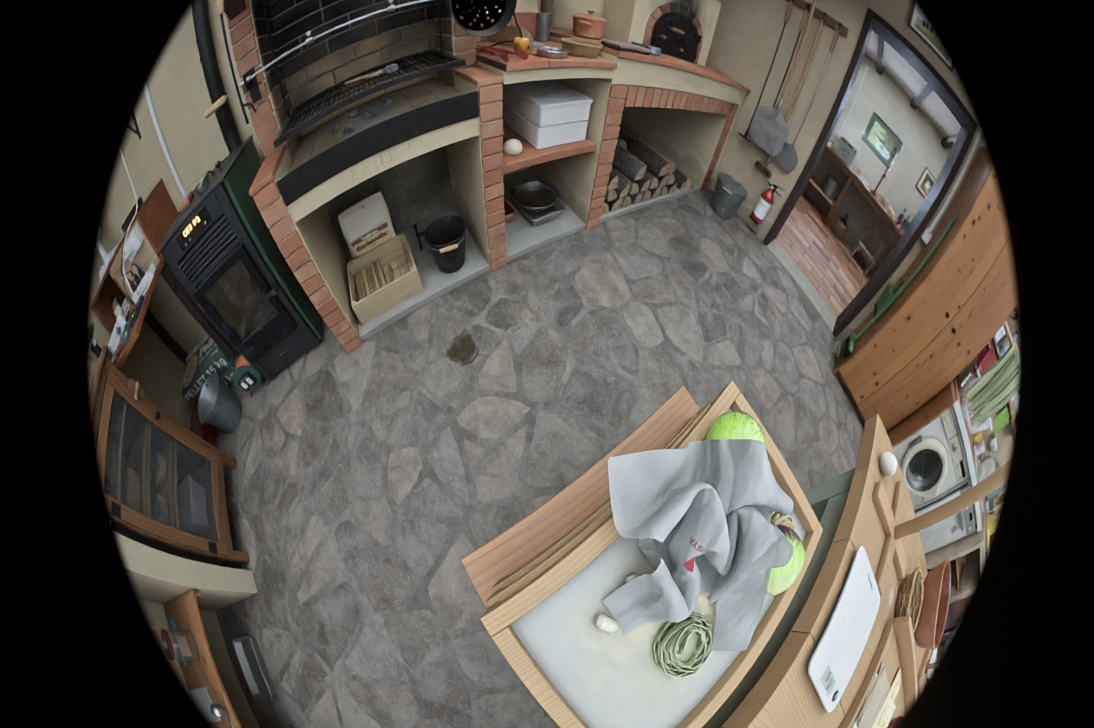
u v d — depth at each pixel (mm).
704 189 2200
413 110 700
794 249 2081
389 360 1195
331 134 740
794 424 1228
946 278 422
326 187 673
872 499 273
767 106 1404
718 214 2036
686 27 1081
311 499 853
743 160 1837
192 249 401
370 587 755
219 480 623
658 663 221
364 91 583
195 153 368
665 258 1678
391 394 1126
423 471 1002
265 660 399
